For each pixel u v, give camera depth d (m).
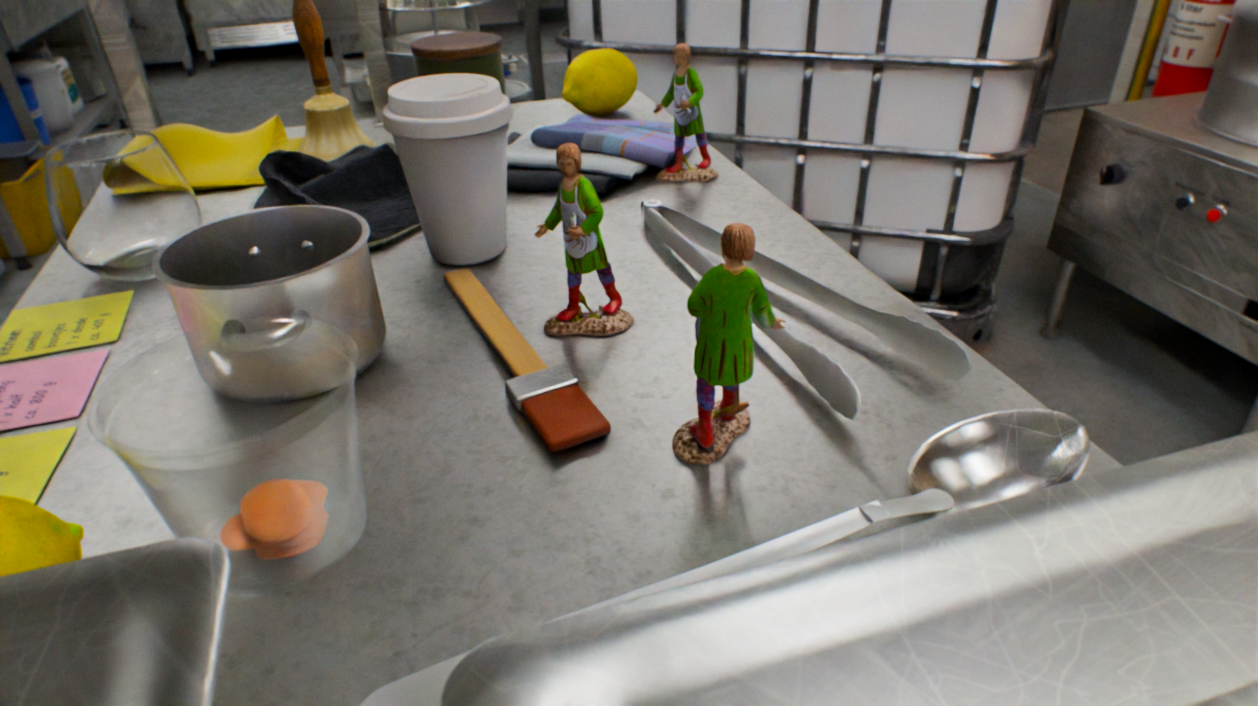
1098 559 0.218
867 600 0.208
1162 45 2.475
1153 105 1.909
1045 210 2.960
